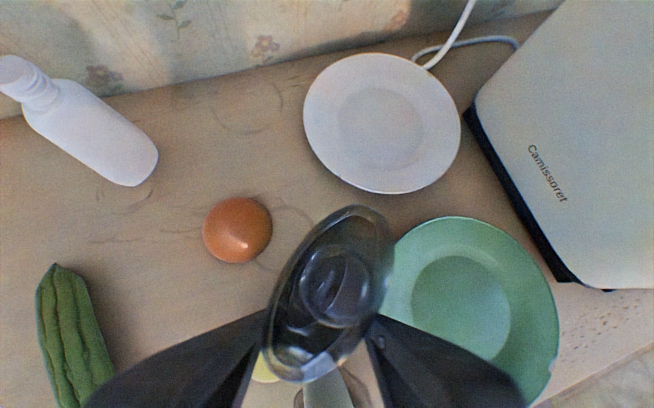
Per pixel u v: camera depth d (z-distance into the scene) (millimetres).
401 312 257
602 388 1093
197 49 288
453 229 282
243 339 98
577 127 219
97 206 268
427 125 325
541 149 252
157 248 263
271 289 263
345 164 292
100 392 59
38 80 163
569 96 217
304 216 287
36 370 226
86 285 248
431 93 330
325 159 287
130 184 270
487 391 62
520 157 275
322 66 345
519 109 260
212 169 291
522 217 308
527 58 244
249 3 262
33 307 238
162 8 241
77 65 262
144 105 305
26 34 225
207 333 94
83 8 221
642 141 185
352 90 329
